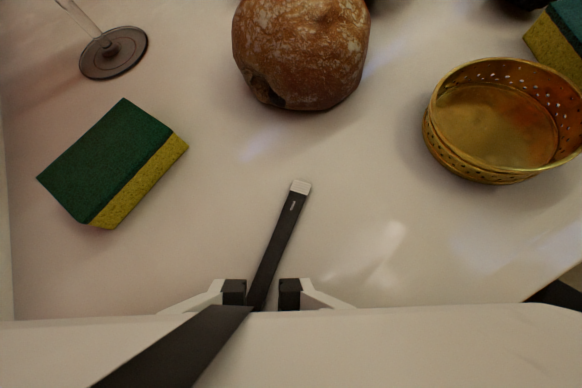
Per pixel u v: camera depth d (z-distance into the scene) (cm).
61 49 25.2
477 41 17.9
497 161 14.3
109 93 21.7
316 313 6.5
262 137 17.5
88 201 14.8
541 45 16.2
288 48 13.7
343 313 6.5
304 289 10.0
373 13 20.6
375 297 12.8
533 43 16.7
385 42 19.2
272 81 15.6
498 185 13.9
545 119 14.8
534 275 12.1
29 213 18.1
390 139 16.0
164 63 22.1
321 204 15.1
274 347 5.0
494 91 16.0
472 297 12.1
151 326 5.6
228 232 15.3
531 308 7.1
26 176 19.4
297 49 13.6
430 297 12.4
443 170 14.7
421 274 12.8
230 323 5.3
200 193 16.6
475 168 13.1
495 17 18.5
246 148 17.4
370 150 15.9
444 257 13.0
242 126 18.2
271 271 13.5
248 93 19.3
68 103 22.0
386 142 16.0
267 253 13.8
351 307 8.3
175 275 14.7
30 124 21.6
